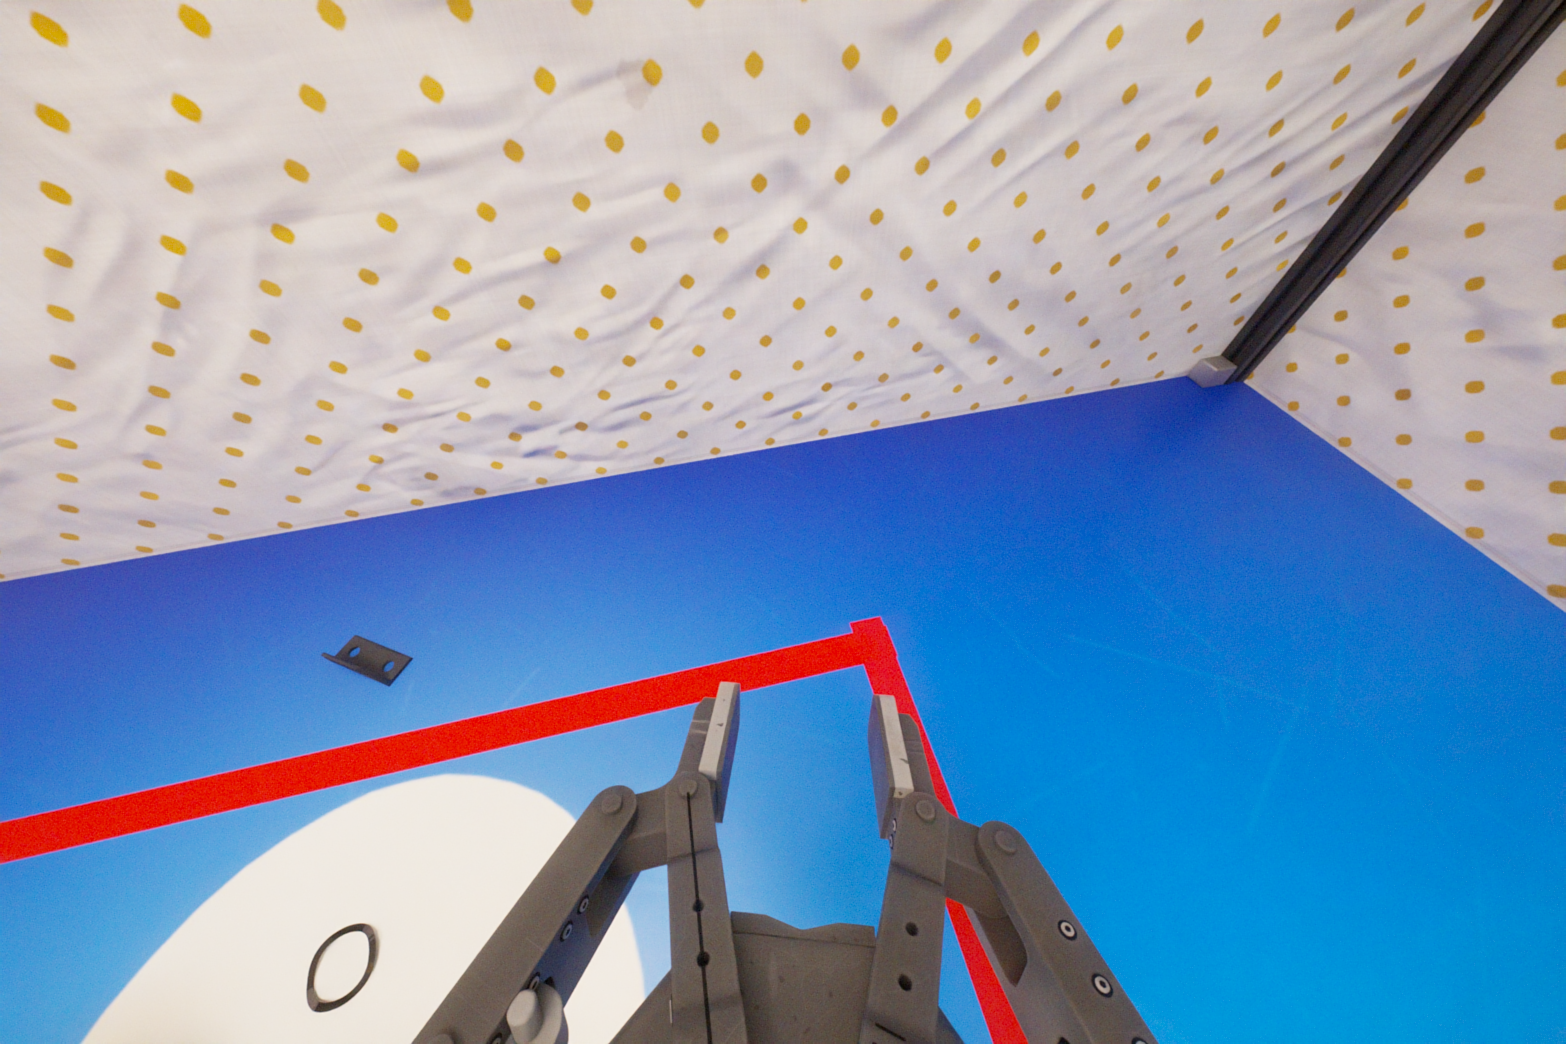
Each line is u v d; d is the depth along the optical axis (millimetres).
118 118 256
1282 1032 257
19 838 327
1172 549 450
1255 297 537
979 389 552
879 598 425
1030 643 396
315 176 291
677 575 446
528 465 493
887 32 298
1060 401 589
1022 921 102
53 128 254
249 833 325
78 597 447
